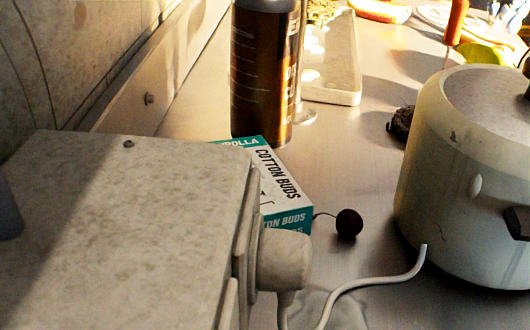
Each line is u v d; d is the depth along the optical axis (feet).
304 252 0.886
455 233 1.293
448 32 1.779
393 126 1.997
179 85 1.914
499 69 1.521
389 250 1.468
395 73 2.506
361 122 2.035
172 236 0.696
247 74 1.532
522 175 1.135
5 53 0.826
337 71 2.340
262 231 0.892
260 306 1.209
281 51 1.510
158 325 0.581
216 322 0.645
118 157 0.804
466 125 1.174
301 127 1.901
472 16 3.626
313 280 1.312
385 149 1.912
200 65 2.129
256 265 0.868
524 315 1.382
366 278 1.331
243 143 1.527
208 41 2.345
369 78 2.390
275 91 1.587
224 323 0.641
